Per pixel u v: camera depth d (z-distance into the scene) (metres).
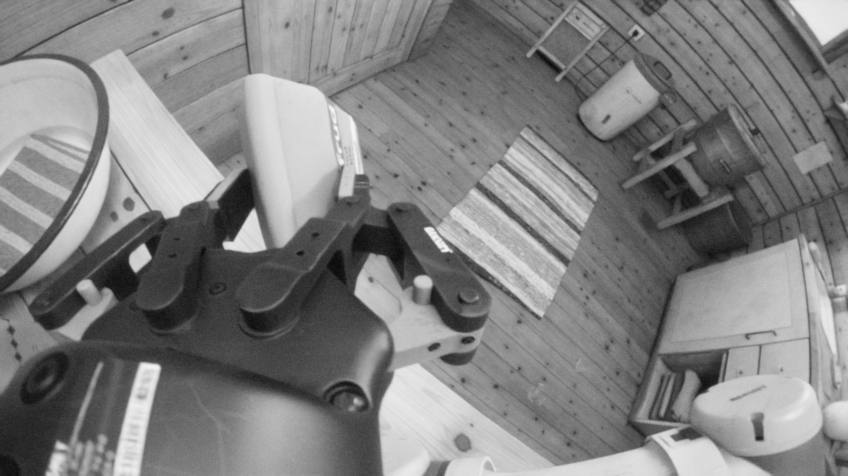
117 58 0.343
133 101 0.336
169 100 0.653
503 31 2.101
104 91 0.227
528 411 1.111
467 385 1.074
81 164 0.263
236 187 0.127
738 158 1.261
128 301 0.063
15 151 0.238
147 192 0.310
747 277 1.168
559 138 1.798
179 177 0.332
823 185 1.310
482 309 0.075
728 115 1.262
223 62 0.709
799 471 0.077
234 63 0.744
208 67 0.681
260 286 0.064
